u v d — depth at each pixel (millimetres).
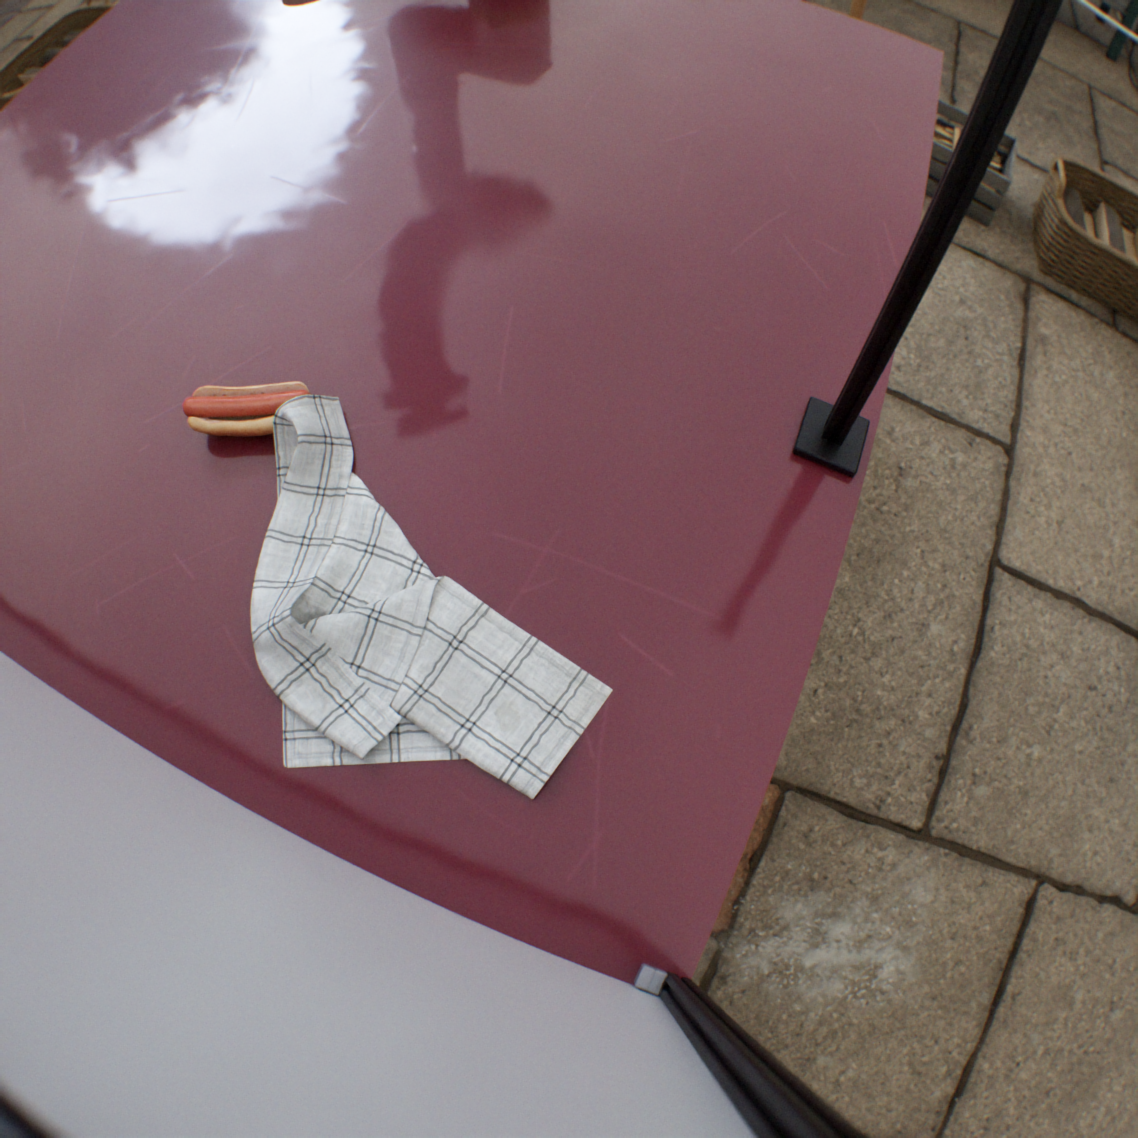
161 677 644
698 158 824
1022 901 1337
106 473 710
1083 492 1615
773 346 736
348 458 698
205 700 637
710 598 658
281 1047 160
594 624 653
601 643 648
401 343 744
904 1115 1210
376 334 748
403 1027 224
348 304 762
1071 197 1749
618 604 658
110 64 976
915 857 1380
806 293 758
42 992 116
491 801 610
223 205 823
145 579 673
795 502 684
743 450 700
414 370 733
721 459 698
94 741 488
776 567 665
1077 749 1429
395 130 852
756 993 1312
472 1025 263
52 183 873
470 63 897
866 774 1434
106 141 893
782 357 732
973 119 339
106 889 204
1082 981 1268
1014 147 1746
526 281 765
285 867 425
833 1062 1259
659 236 783
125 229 823
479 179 816
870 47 922
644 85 873
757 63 895
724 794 607
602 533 677
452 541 677
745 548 671
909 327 1757
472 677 631
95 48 1006
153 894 229
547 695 632
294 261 785
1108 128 2111
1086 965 1279
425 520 684
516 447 704
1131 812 1377
